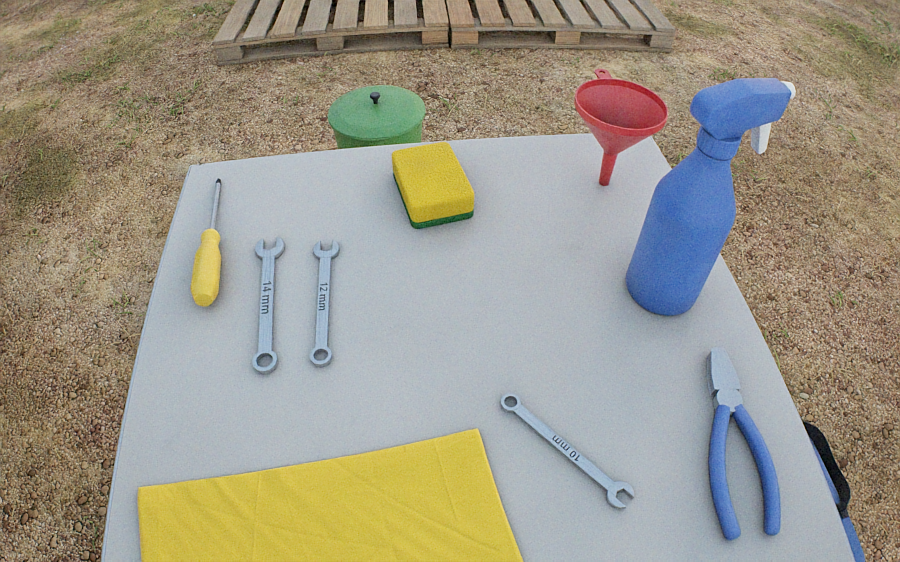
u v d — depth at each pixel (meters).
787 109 2.160
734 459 0.432
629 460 0.439
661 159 0.708
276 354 0.515
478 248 0.603
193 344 0.521
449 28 2.574
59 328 1.414
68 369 1.324
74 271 1.562
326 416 0.472
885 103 2.279
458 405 0.479
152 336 0.526
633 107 0.628
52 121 2.175
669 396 0.478
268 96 2.188
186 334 0.529
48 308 1.463
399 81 2.235
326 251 0.595
